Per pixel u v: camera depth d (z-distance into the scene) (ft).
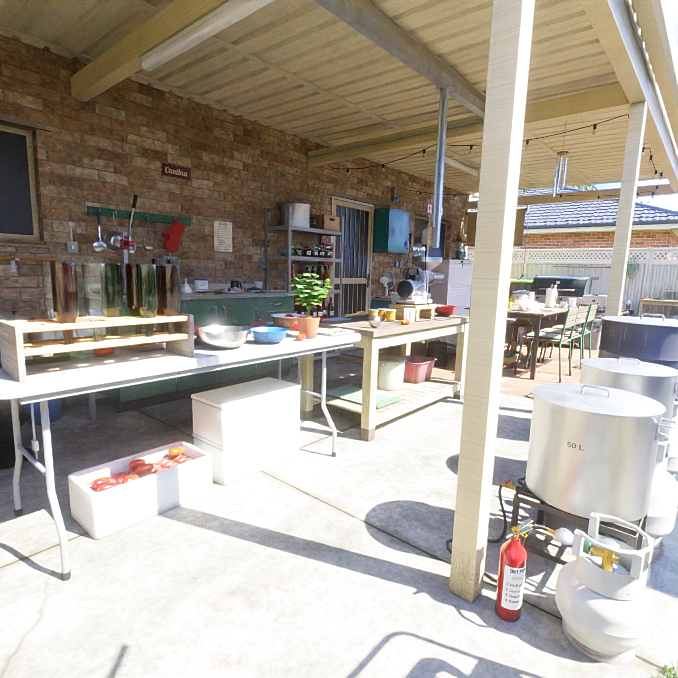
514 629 4.641
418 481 7.875
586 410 4.868
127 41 8.784
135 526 6.285
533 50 9.452
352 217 19.727
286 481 7.740
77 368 5.185
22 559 5.523
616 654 4.229
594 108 10.737
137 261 12.651
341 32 9.041
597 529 4.706
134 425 10.242
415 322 10.949
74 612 4.707
